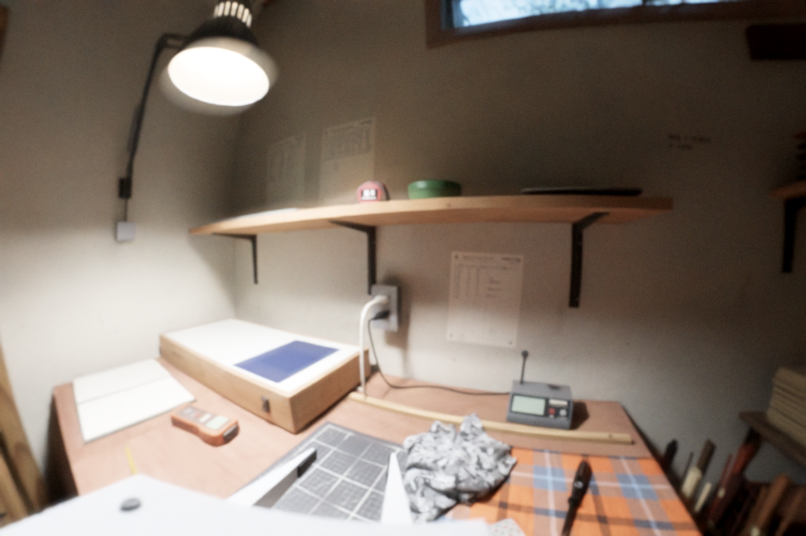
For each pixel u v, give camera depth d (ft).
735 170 1.167
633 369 1.570
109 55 1.561
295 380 1.615
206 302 2.908
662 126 1.365
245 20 1.106
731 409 1.226
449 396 1.957
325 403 1.719
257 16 2.985
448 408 1.787
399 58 2.146
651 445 1.491
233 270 3.282
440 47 1.983
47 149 1.305
